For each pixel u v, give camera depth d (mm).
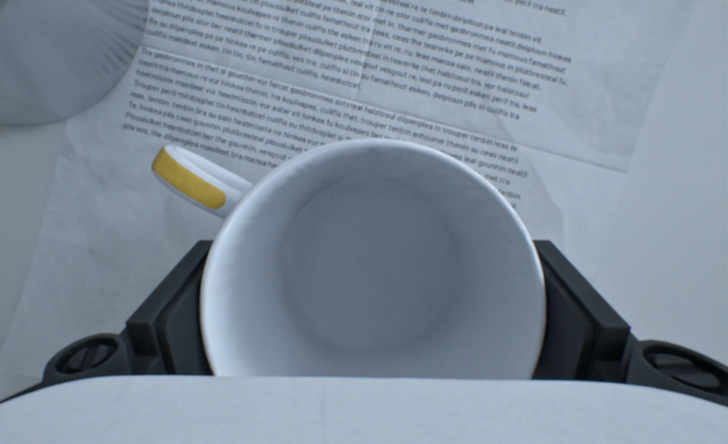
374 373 148
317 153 91
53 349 183
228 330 105
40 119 172
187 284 92
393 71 174
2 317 184
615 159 172
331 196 171
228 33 176
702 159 172
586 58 171
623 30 170
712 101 171
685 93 171
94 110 179
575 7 171
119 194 180
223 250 97
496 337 113
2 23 128
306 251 173
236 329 111
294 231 171
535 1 171
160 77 177
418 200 168
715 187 172
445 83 173
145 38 177
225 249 98
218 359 96
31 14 132
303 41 175
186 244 180
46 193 181
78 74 157
